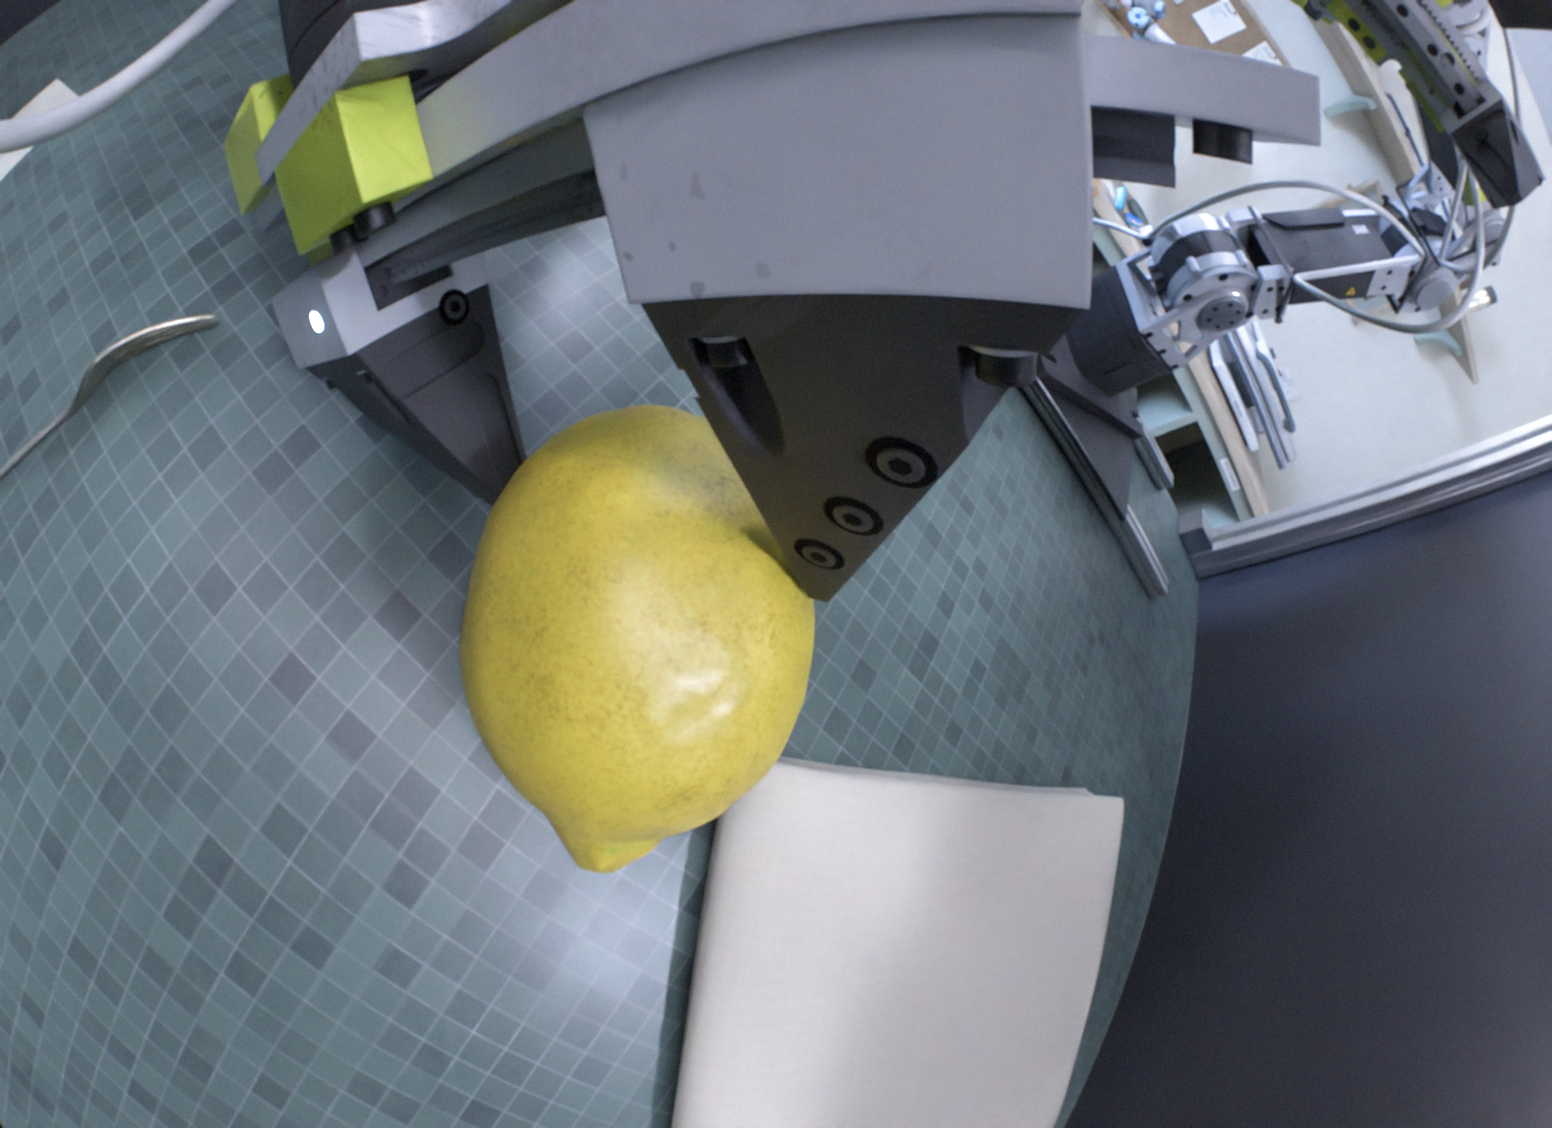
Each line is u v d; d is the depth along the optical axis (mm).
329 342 89
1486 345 854
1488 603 253
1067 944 284
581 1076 152
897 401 53
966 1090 226
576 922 172
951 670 306
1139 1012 331
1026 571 372
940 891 245
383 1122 104
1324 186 198
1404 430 1312
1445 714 257
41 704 72
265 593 139
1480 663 241
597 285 236
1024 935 274
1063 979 276
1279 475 1826
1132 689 440
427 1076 122
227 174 135
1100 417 461
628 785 87
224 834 111
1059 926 286
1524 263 548
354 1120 98
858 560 86
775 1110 164
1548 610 180
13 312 63
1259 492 1440
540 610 86
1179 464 1991
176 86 107
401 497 173
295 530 149
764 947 184
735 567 94
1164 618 520
